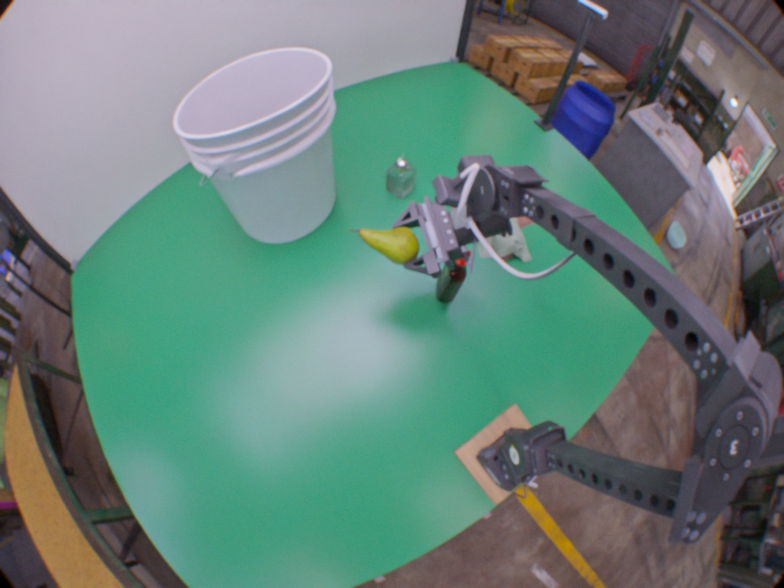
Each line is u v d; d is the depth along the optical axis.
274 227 0.642
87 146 0.431
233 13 0.456
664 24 1.281
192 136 0.365
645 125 1.171
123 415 0.527
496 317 0.675
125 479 0.456
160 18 0.296
